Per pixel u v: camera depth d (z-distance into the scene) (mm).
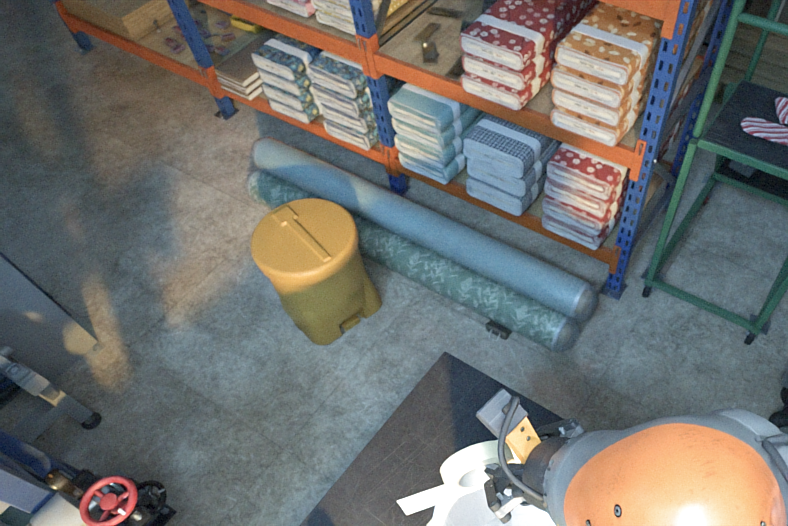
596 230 2061
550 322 2061
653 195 2313
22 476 1091
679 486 341
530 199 2222
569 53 1602
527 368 2139
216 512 1890
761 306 2262
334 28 2103
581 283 1995
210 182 2643
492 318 2164
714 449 363
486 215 2515
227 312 2282
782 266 2198
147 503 1452
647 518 343
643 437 397
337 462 1970
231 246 2451
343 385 2114
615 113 1669
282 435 2021
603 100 1645
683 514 331
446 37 2065
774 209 2514
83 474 1130
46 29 3262
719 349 2168
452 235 2113
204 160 2716
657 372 2124
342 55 2110
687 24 1390
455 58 2002
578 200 2013
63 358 2128
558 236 2235
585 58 1588
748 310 2254
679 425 393
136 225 2519
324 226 1957
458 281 2163
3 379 2038
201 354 2188
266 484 1934
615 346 2180
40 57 3133
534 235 2455
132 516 1147
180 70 2789
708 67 1974
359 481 1118
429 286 2237
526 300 2104
